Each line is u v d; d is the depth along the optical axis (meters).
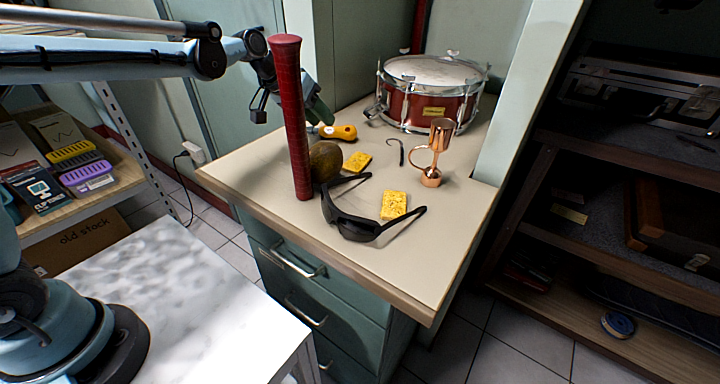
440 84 0.680
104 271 0.593
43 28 0.805
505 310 1.214
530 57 0.435
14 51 0.260
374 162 0.626
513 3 0.803
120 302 0.542
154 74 0.373
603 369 1.047
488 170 0.570
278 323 0.517
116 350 0.435
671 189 0.941
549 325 1.118
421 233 0.469
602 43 0.926
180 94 1.181
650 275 0.803
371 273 0.409
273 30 0.703
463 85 0.649
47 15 0.253
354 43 0.772
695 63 0.766
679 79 0.712
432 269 0.416
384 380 0.833
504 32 0.850
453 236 0.466
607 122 0.801
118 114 1.017
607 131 0.760
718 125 0.711
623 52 0.842
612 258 0.839
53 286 0.377
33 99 1.846
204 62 0.397
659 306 1.076
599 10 0.975
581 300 1.147
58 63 0.288
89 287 0.565
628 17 0.945
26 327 0.327
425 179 0.557
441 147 0.503
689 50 0.906
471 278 1.331
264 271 0.766
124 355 0.430
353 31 0.749
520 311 1.168
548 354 1.083
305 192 0.512
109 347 0.436
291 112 0.412
